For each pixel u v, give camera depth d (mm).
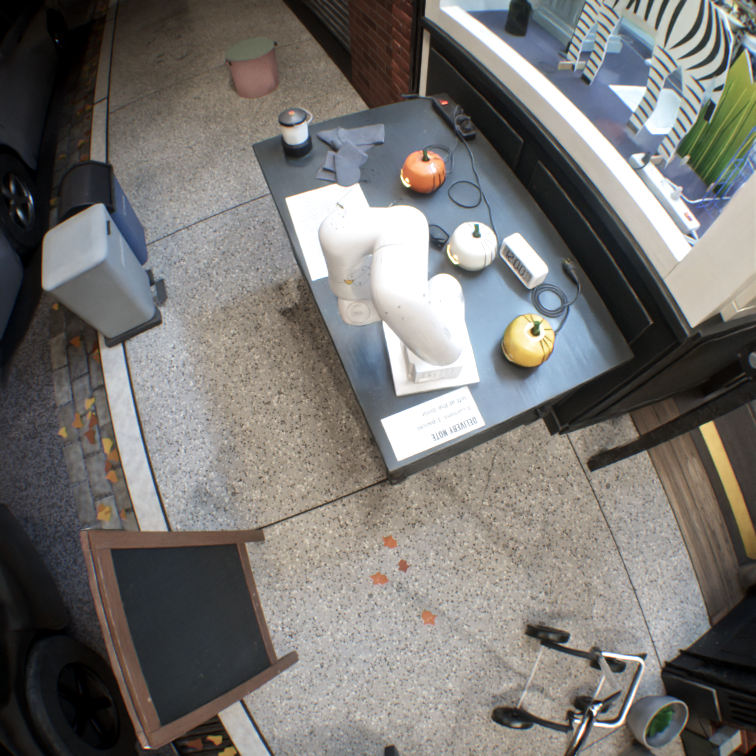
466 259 1115
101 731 1196
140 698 757
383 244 650
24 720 817
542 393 1073
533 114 1114
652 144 1061
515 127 1227
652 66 860
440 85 1488
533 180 1260
